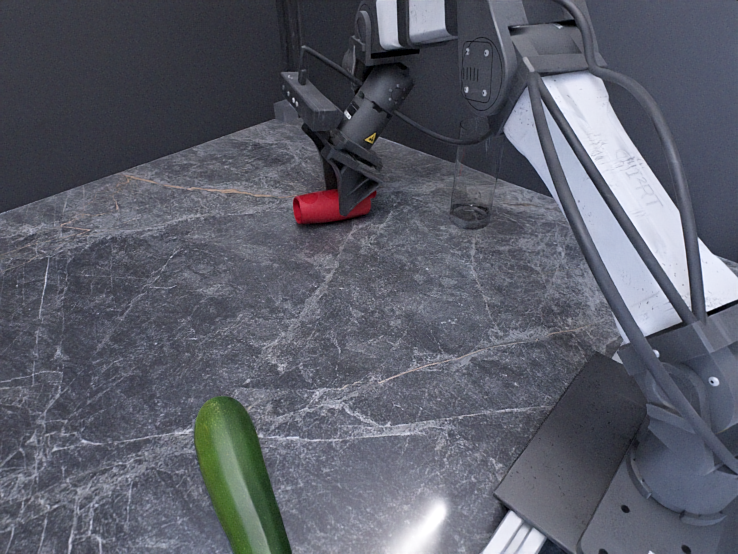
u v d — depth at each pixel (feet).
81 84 2.471
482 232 2.287
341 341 1.730
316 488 1.300
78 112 2.517
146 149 2.874
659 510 1.098
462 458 1.366
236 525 1.108
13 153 2.381
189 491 1.296
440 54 2.589
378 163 2.127
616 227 1.033
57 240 2.258
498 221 2.363
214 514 1.247
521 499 1.153
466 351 1.688
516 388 1.560
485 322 1.803
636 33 1.932
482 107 1.240
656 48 1.910
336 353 1.685
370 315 1.837
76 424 1.464
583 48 1.174
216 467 1.192
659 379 0.758
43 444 1.411
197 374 1.615
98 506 1.265
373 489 1.296
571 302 1.888
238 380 1.593
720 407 0.886
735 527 1.098
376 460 1.363
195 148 3.082
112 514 1.249
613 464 1.222
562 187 0.792
